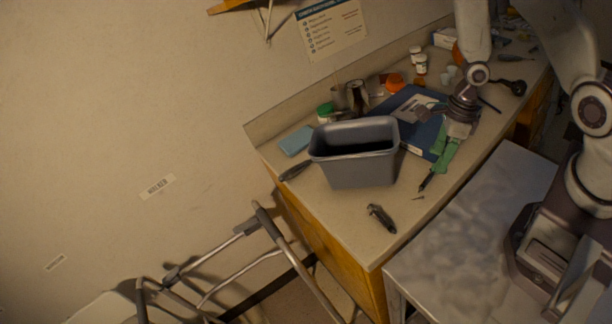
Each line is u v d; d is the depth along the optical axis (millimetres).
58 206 644
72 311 785
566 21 189
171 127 777
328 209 640
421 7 1103
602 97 177
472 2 316
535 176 523
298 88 962
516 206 493
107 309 739
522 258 356
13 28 378
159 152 787
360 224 577
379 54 1066
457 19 350
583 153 238
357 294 931
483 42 349
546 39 230
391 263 519
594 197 220
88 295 812
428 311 415
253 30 782
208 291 1164
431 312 411
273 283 1391
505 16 1412
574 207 249
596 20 1549
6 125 459
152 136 754
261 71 859
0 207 502
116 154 709
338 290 1324
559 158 1349
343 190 671
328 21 893
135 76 654
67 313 772
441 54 1080
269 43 821
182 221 936
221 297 1231
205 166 898
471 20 335
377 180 621
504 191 535
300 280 1440
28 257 609
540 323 297
